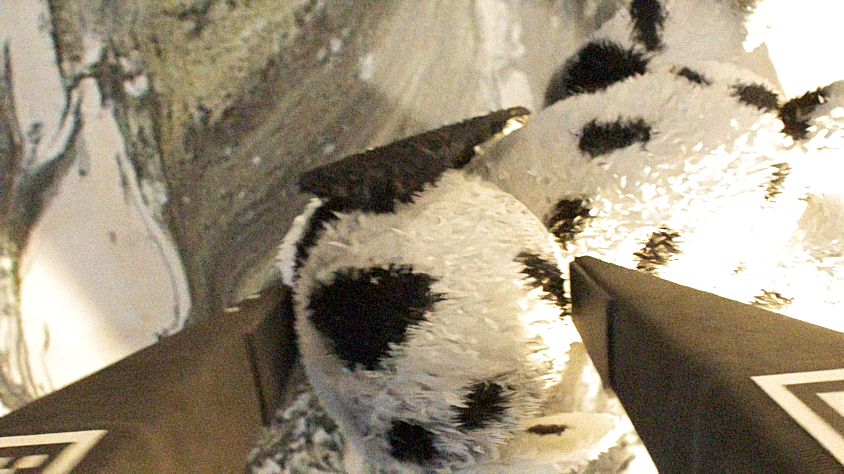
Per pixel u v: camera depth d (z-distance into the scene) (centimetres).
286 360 12.5
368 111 21.6
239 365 10.1
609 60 17.1
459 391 10.9
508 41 20.9
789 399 6.0
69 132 22.5
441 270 11.0
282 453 23.7
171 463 7.5
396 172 11.6
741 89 15.4
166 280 23.0
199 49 21.7
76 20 21.9
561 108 16.8
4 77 22.4
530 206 15.2
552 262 13.0
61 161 22.7
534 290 11.7
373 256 11.3
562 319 12.4
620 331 9.8
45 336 23.7
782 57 20.4
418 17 21.0
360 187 11.5
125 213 22.8
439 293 10.9
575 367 22.4
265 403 11.0
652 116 15.2
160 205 22.6
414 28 21.1
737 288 17.3
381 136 21.7
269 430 23.6
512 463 12.1
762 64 20.5
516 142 16.5
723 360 7.1
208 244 22.7
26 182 22.9
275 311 12.1
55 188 22.8
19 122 22.6
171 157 22.3
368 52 21.3
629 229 14.6
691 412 7.1
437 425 11.2
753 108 14.8
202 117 22.1
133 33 21.8
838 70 20.3
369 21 21.2
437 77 21.3
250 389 10.5
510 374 11.3
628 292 10.1
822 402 5.9
